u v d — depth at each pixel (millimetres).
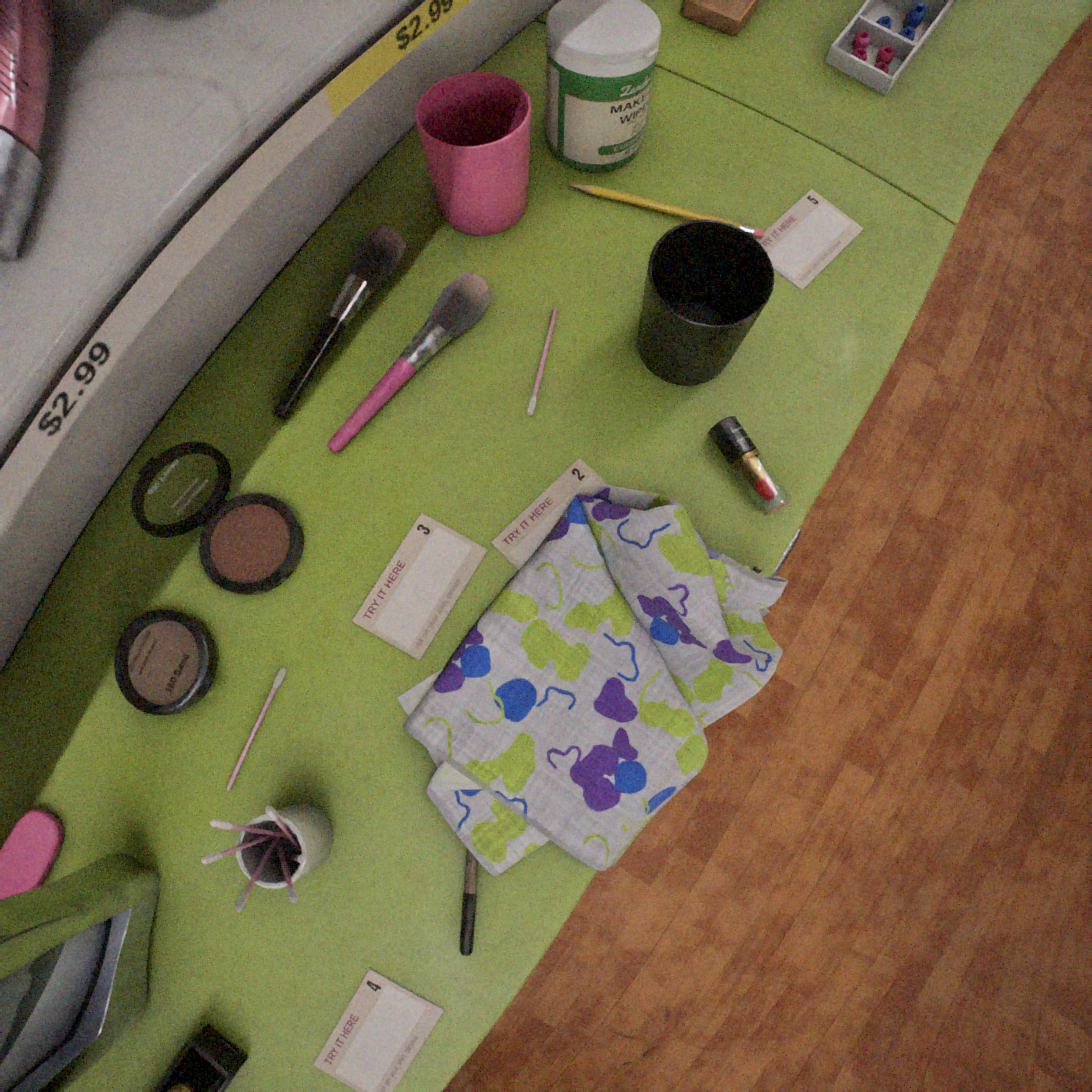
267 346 519
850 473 1363
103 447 467
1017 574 1320
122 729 456
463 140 522
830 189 555
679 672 458
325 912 432
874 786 1233
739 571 417
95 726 456
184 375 507
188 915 428
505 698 453
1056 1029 1135
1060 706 1261
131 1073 406
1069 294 1472
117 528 487
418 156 559
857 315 527
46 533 452
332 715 460
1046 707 1261
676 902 1189
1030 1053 1126
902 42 579
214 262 465
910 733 1253
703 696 451
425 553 483
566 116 501
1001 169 1553
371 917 432
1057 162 1557
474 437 504
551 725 454
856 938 1171
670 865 1203
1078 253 1499
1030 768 1235
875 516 1344
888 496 1353
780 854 1207
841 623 1298
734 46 595
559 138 531
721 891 1193
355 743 456
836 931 1175
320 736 457
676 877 1199
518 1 563
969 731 1253
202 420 506
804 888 1193
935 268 539
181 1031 410
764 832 1216
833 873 1199
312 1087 403
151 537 486
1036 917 1171
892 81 569
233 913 430
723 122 570
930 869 1197
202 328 495
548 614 460
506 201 507
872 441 1378
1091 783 1226
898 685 1273
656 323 452
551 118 520
